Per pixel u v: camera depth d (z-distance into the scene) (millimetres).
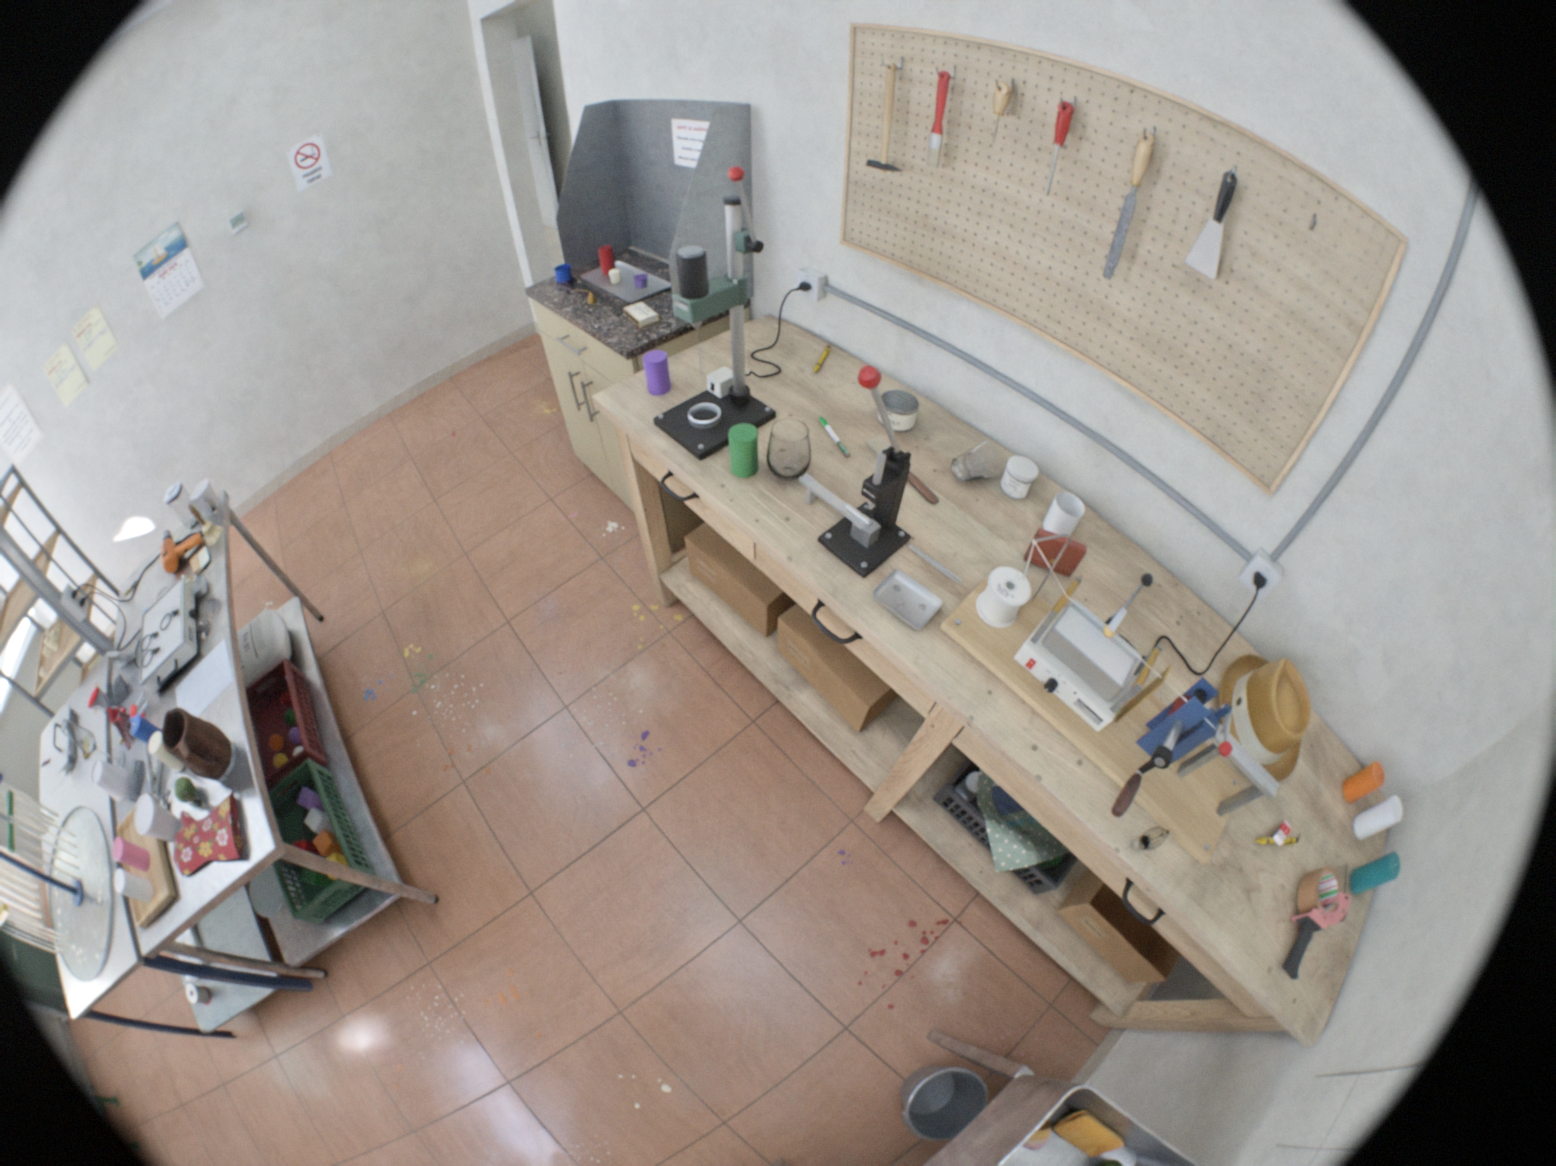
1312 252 430
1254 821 671
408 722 1790
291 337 2186
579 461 2551
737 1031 1233
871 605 978
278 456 2514
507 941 1370
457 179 2300
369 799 1609
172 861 704
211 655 1035
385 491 2513
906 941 1368
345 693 1851
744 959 1362
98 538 1688
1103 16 443
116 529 1784
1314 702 782
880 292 1260
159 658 944
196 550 1266
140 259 1214
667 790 1671
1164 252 662
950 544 1055
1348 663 677
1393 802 506
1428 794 483
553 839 1570
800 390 1349
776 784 1676
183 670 1004
